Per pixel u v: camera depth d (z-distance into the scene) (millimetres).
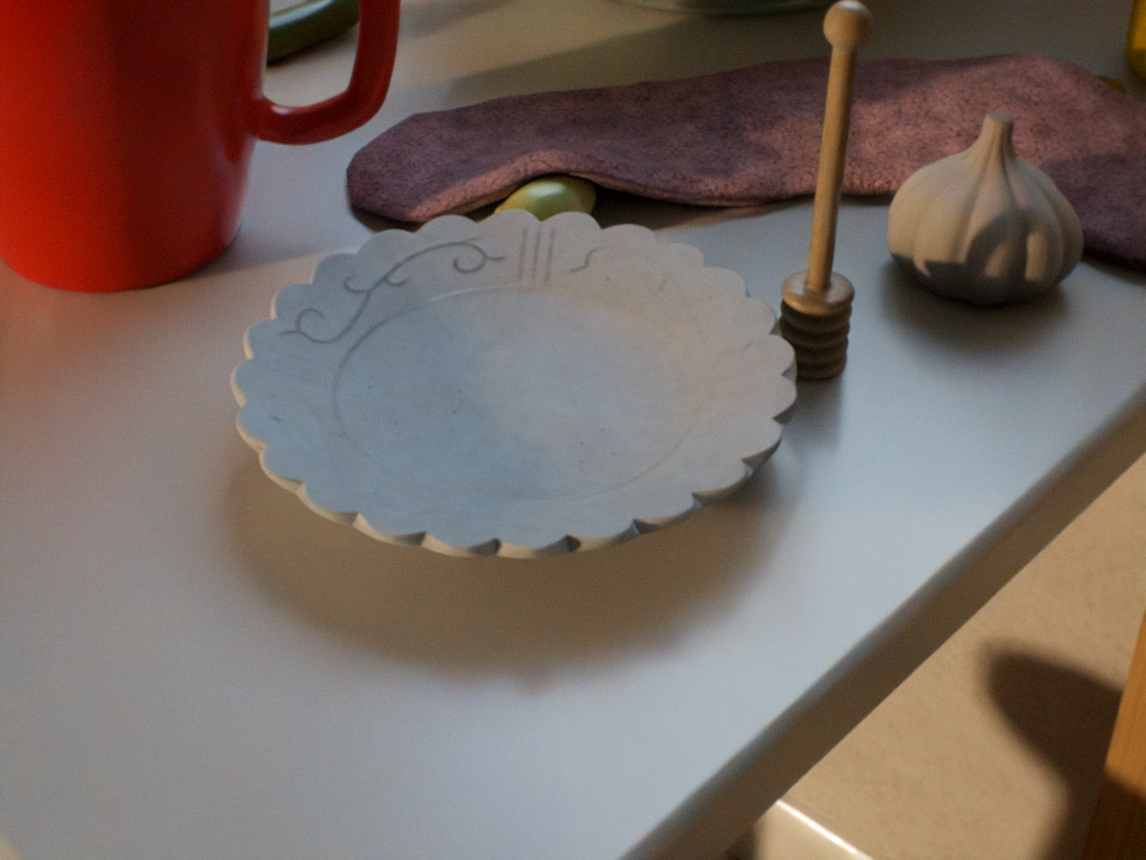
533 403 512
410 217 591
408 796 418
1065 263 560
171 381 537
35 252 561
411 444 496
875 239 595
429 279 547
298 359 513
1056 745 1095
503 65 687
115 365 543
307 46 692
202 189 557
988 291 553
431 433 501
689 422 498
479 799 417
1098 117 621
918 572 475
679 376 516
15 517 491
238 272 581
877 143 618
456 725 435
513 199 581
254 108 564
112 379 538
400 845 407
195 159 547
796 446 514
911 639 470
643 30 708
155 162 538
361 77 572
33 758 427
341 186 621
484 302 544
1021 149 611
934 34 706
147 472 506
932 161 611
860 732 1212
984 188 551
